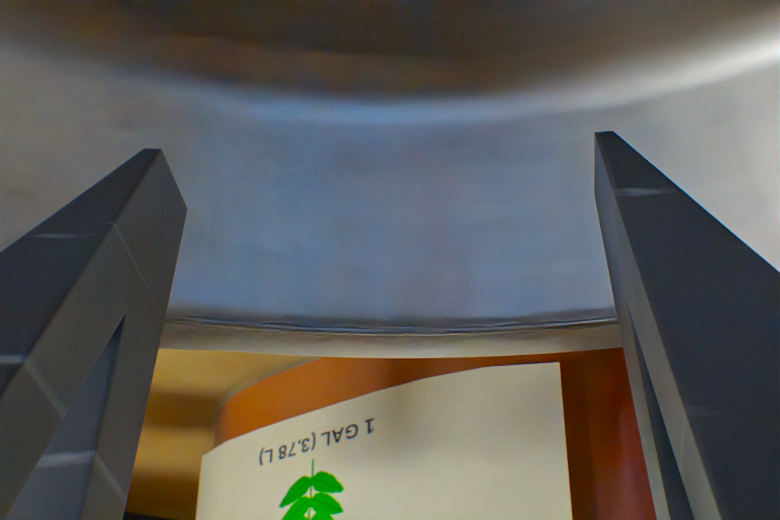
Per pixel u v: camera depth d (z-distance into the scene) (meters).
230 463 0.377
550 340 0.244
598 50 0.238
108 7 0.228
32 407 0.105
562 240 0.241
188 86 0.240
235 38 0.236
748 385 0.094
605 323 0.236
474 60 0.241
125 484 0.124
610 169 0.118
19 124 0.227
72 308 0.111
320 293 0.242
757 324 0.099
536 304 0.240
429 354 0.250
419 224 0.244
